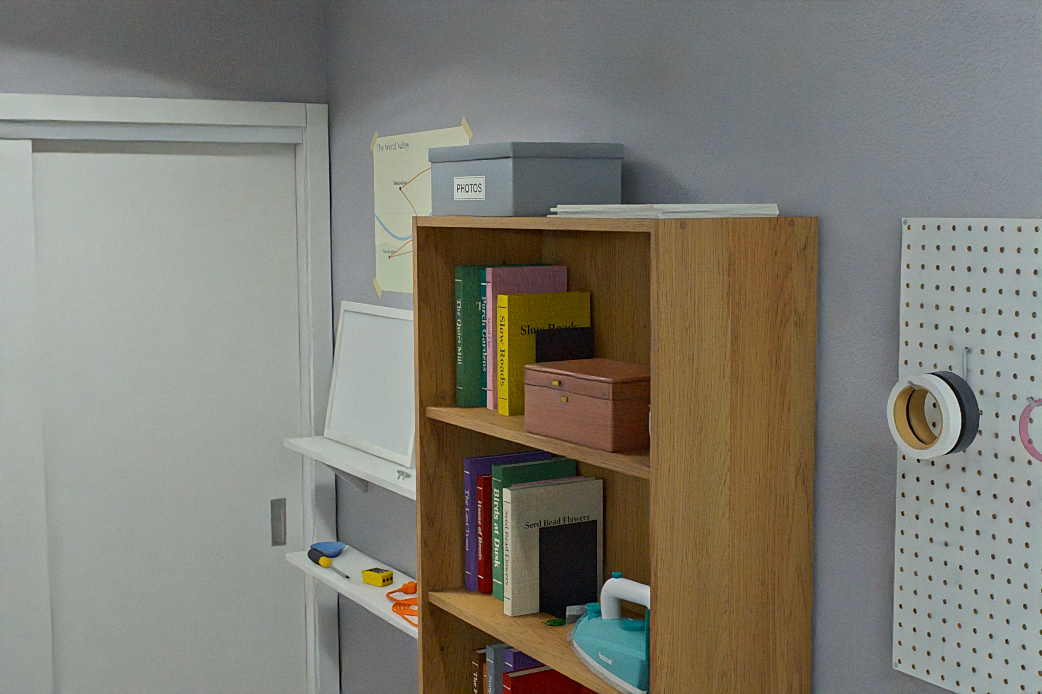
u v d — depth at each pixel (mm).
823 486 2022
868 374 1930
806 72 2004
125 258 3357
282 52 3460
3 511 3226
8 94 3127
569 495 2424
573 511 2431
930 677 1830
